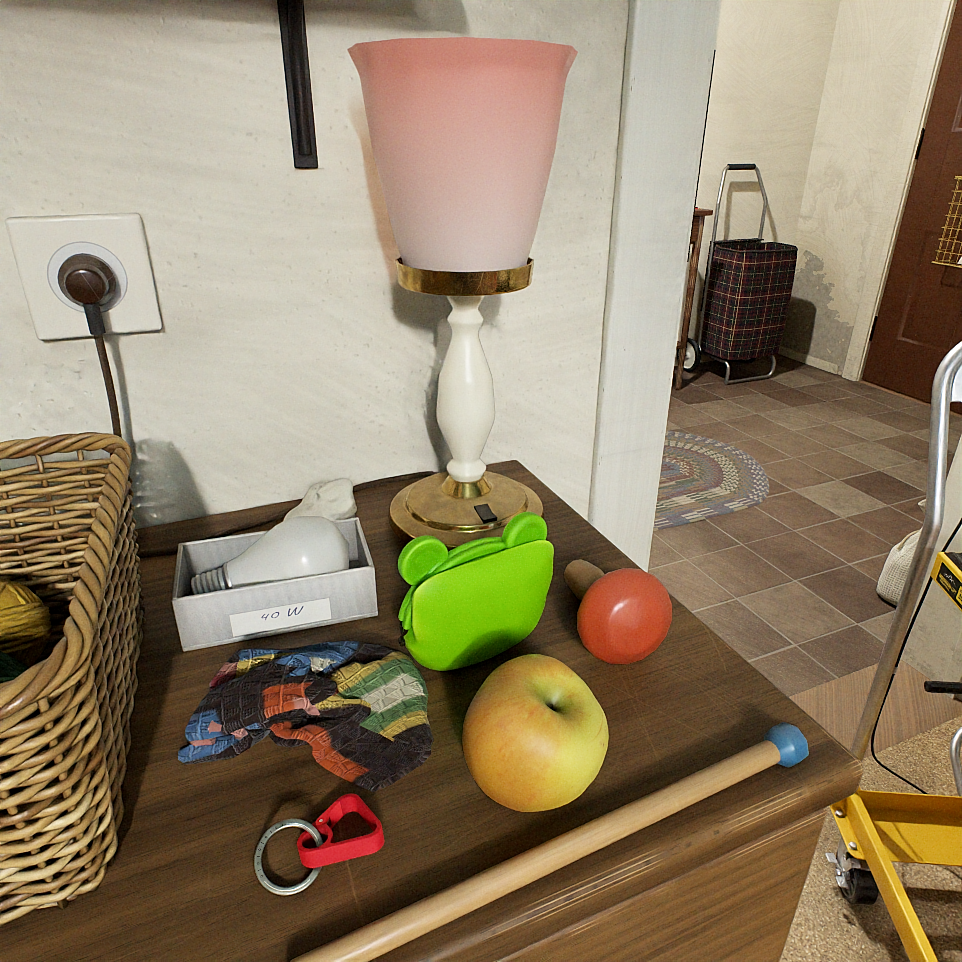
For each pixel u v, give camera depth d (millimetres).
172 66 487
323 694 375
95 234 497
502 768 309
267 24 500
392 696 389
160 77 487
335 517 543
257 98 515
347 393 636
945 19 2799
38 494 432
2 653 350
